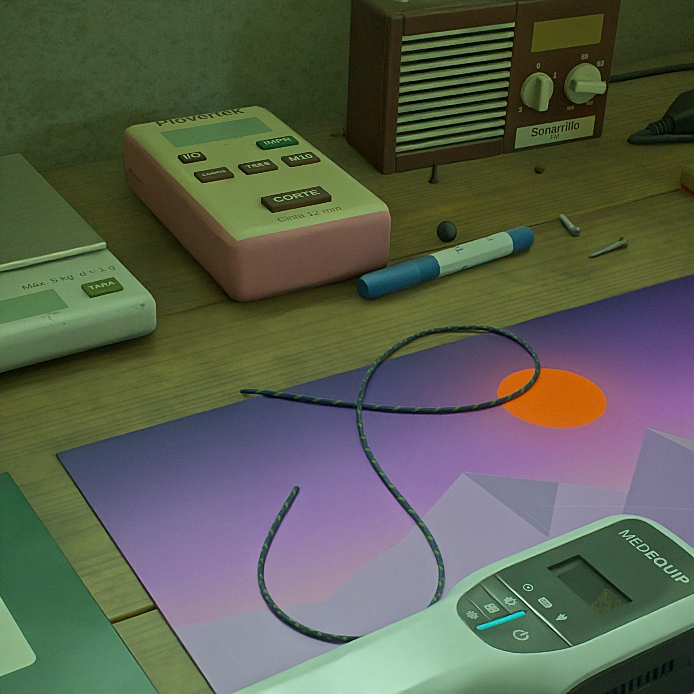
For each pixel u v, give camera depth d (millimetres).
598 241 890
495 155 1005
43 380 725
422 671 464
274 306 802
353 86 981
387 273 811
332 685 458
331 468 663
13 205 824
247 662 548
